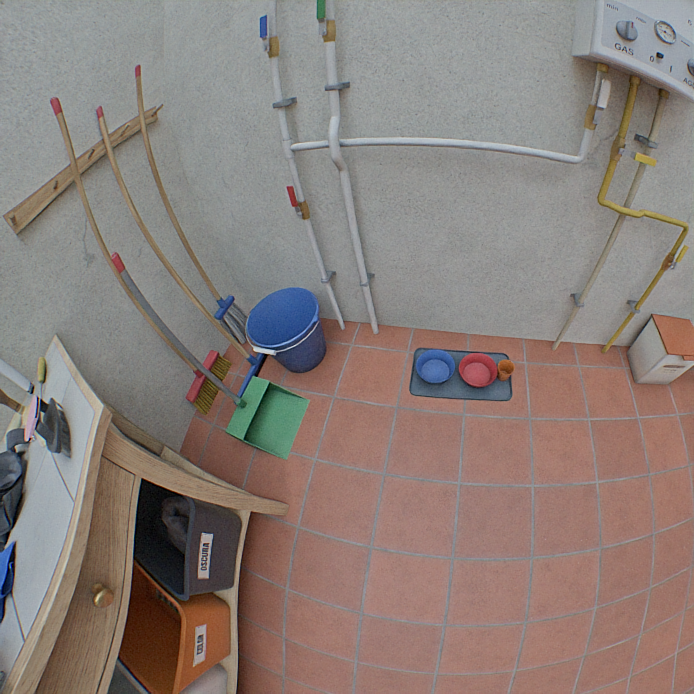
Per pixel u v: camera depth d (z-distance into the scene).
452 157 0.664
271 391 0.965
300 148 0.610
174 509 0.397
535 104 0.533
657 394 0.992
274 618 0.365
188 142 0.596
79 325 0.294
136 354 0.566
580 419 0.938
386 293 1.076
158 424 0.632
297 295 1.031
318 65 0.483
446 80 0.516
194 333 0.874
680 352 0.828
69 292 0.244
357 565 0.585
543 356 1.138
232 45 0.379
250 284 1.118
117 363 0.469
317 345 0.994
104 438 0.136
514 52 0.445
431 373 1.063
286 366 0.982
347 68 0.495
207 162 0.667
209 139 0.604
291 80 0.506
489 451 0.865
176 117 0.509
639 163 0.583
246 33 0.362
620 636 0.285
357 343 1.155
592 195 0.685
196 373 0.822
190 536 0.276
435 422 0.935
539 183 0.687
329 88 0.490
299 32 0.402
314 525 0.657
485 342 1.183
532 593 0.522
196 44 0.320
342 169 0.650
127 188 0.433
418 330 1.216
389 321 1.207
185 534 0.350
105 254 0.372
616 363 1.111
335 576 0.548
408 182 0.729
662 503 0.666
